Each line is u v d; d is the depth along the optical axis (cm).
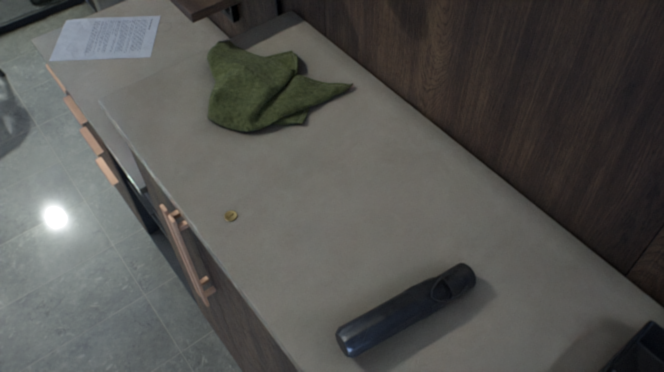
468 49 100.7
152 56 185.7
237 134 119.4
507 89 97.8
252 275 98.8
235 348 175.6
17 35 341.4
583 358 88.6
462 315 93.4
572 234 102.8
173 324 225.5
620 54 77.2
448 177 111.1
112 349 219.8
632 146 83.0
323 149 116.3
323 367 88.6
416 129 119.1
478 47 98.4
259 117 119.5
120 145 161.9
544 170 100.4
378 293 96.2
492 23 93.0
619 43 76.5
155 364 215.7
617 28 75.6
